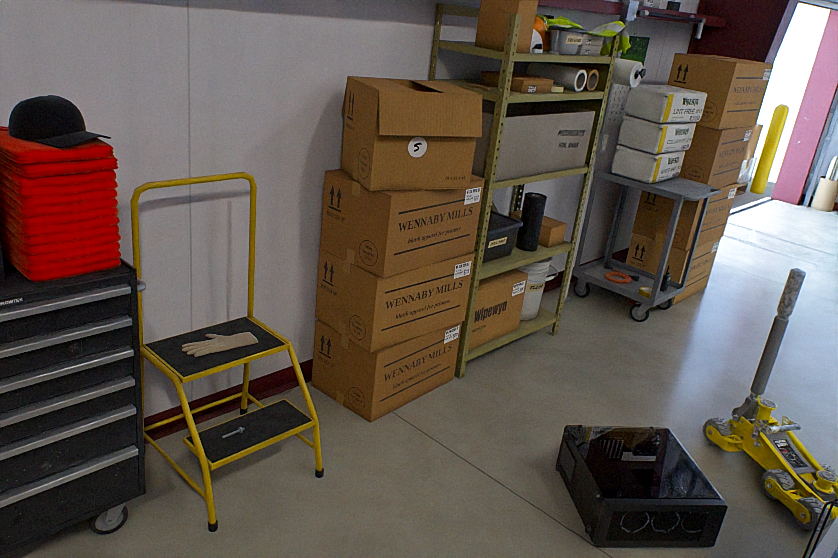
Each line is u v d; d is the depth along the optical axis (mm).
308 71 2865
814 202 8160
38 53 2132
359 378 3153
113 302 2045
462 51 3195
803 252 6468
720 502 2593
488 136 3257
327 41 2881
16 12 2053
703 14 5200
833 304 5284
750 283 5509
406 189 2870
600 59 3558
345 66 2993
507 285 3732
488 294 3622
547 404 3493
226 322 2841
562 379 3745
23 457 2009
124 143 2418
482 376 3678
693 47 5269
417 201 2899
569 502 2820
